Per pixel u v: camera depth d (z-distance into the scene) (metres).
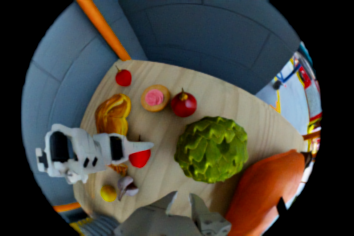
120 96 0.216
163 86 0.227
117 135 0.124
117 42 0.235
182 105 0.161
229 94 0.209
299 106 0.416
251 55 0.205
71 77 0.181
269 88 0.641
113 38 0.210
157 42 0.368
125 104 0.214
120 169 0.190
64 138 0.056
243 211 0.063
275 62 0.142
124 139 0.131
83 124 0.274
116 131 0.191
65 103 0.189
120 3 0.132
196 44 0.303
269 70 0.192
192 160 0.102
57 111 0.158
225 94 0.211
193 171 0.098
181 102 0.161
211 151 0.094
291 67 0.567
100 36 0.199
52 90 0.116
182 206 0.152
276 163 0.079
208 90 0.221
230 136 0.093
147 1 0.141
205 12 0.148
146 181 0.185
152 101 0.217
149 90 0.230
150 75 0.266
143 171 0.193
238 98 0.201
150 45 0.403
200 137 0.106
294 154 0.061
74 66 0.173
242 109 0.192
